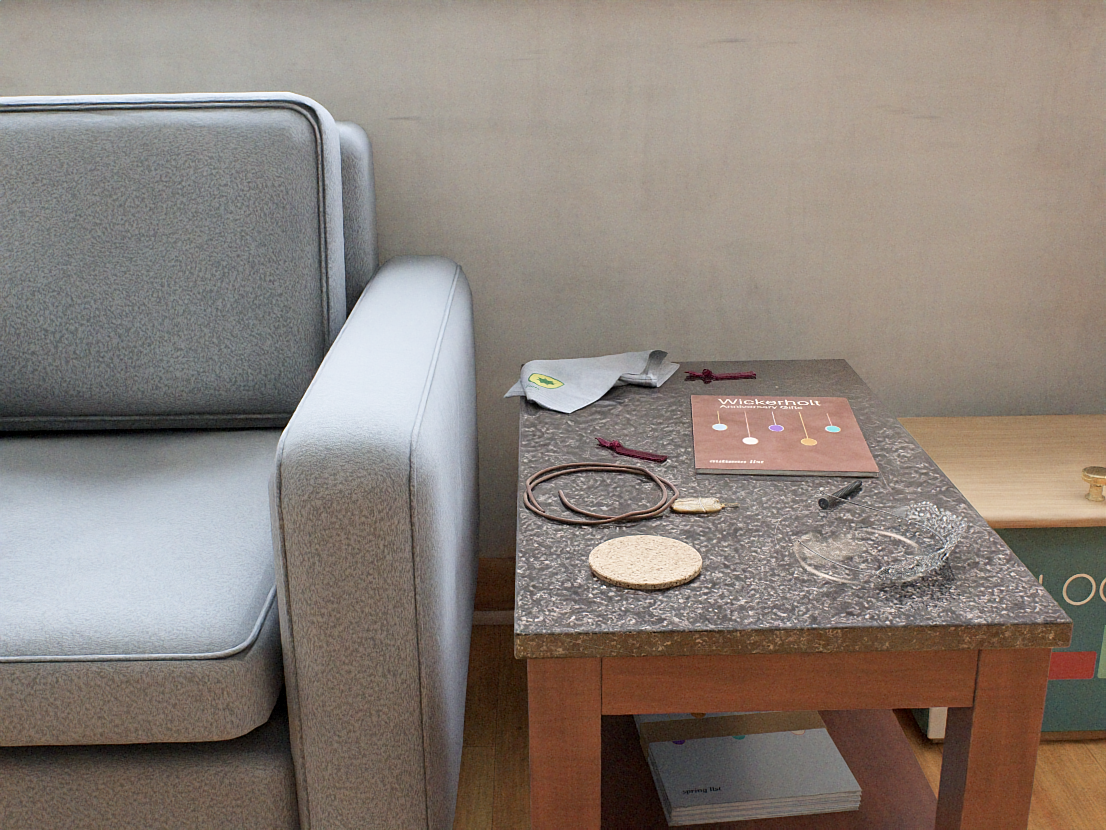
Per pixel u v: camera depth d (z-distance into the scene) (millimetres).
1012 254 1782
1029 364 1836
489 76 1691
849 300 1800
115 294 1430
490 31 1672
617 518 1175
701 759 1317
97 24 1660
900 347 1824
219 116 1424
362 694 1038
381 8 1660
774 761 1312
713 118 1714
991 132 1726
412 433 1022
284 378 1464
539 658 985
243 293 1438
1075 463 1615
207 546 1189
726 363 1686
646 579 1050
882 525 1165
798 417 1445
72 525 1235
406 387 1110
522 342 1812
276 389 1466
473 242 1764
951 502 1215
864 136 1725
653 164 1733
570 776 1032
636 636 980
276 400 1473
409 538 1006
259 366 1455
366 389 1092
